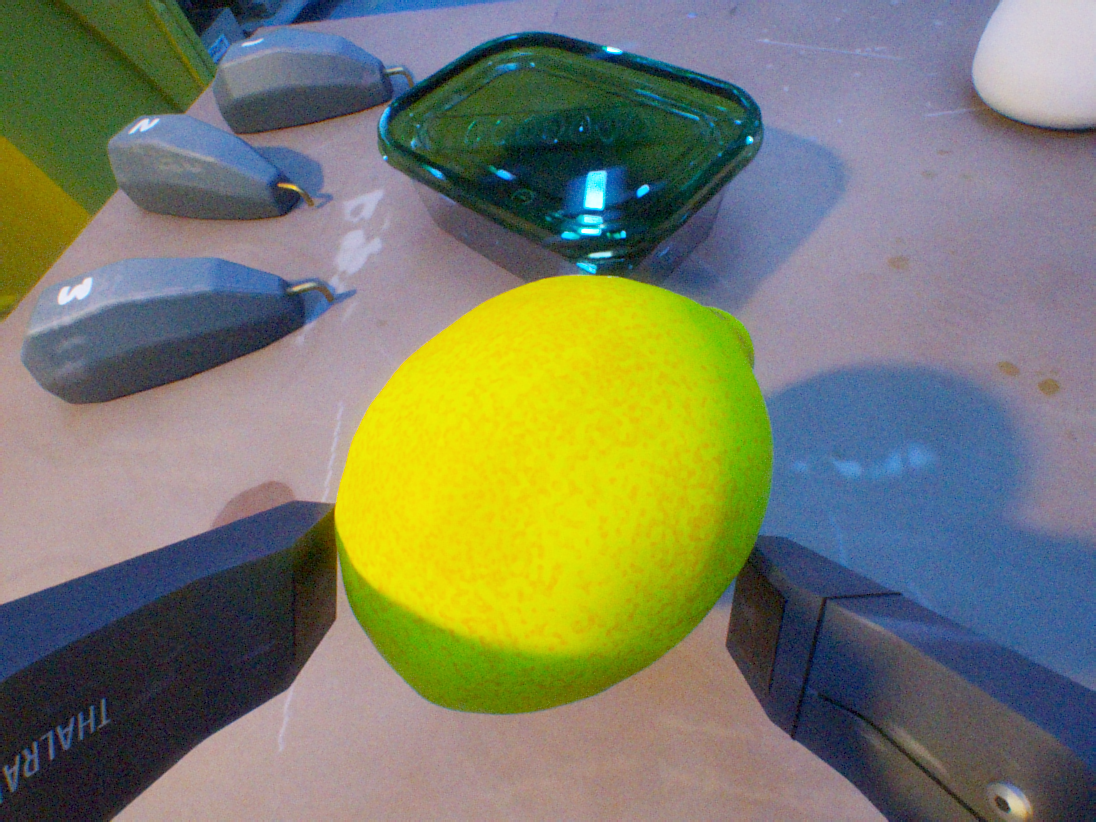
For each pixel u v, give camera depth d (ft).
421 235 0.974
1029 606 0.525
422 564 0.230
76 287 0.774
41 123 2.354
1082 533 0.553
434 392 0.253
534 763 0.513
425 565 0.230
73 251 1.110
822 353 0.716
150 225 1.121
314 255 0.987
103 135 2.681
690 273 0.829
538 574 0.220
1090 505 0.567
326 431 0.764
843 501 0.606
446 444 0.233
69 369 0.783
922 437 0.633
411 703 0.557
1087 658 0.496
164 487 0.752
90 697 0.181
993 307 0.717
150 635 0.201
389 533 0.239
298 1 7.426
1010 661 0.207
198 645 0.223
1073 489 0.578
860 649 0.235
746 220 0.874
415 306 0.876
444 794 0.510
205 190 1.022
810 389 0.689
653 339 0.247
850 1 1.208
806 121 0.994
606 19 1.332
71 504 0.759
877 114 0.975
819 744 0.252
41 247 2.760
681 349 0.250
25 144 2.267
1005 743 0.180
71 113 2.514
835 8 1.201
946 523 0.578
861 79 1.040
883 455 0.628
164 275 0.778
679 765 0.496
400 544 0.235
